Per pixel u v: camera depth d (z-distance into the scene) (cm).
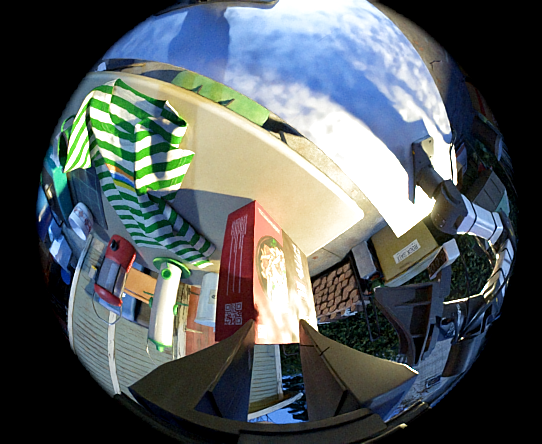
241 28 8.3
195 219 29.8
